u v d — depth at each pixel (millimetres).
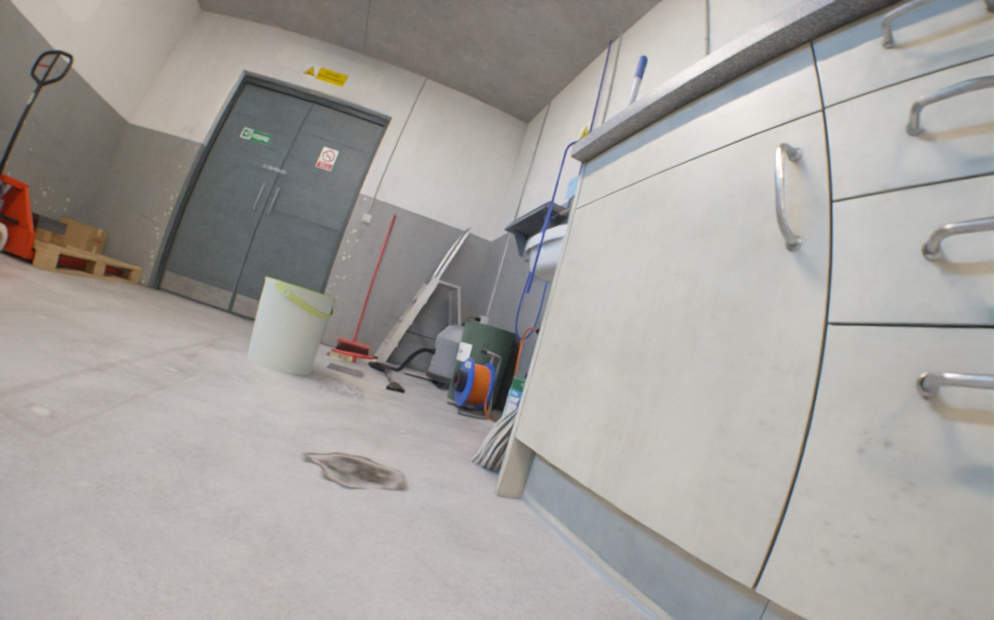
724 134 480
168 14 1868
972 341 158
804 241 335
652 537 474
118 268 2188
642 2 1841
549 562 549
